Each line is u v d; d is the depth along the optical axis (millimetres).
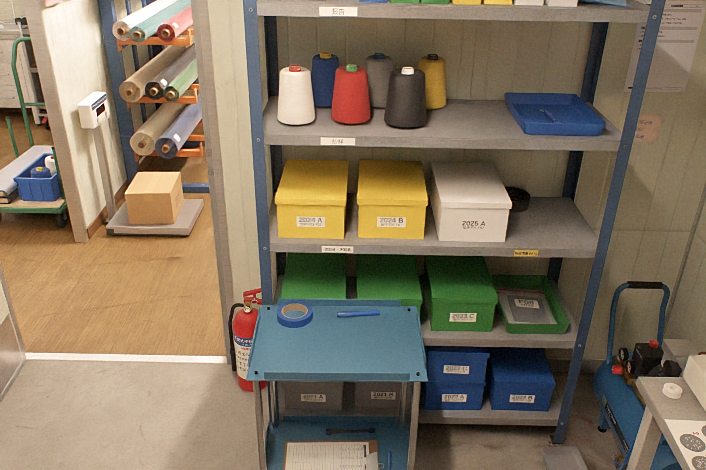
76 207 3610
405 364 1821
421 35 2116
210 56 2153
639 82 1761
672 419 1491
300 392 2342
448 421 2368
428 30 2108
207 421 2484
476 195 2025
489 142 1853
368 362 1826
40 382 2664
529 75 2175
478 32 2110
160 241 3742
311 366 1807
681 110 2227
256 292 2464
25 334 2947
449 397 2362
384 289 2196
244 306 2484
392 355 1856
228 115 2253
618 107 2224
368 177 2139
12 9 5393
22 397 2585
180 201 3964
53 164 3868
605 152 2303
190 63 4419
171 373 2727
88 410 2526
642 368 2160
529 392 2351
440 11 1683
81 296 3228
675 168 2329
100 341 2911
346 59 2157
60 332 2965
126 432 2428
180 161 4841
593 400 2622
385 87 2034
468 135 1867
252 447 2372
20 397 2585
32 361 2781
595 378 2387
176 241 3745
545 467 2311
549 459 2341
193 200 4073
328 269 2306
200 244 3718
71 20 3474
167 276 3406
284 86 1861
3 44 5169
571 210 2263
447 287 2213
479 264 2353
